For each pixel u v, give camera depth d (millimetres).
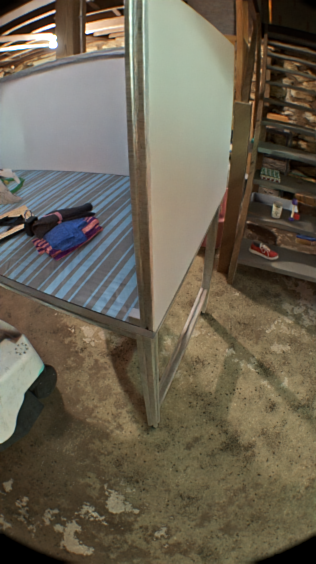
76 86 1097
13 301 1745
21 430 979
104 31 2579
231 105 916
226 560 576
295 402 1180
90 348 1481
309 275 1637
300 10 1910
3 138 1450
